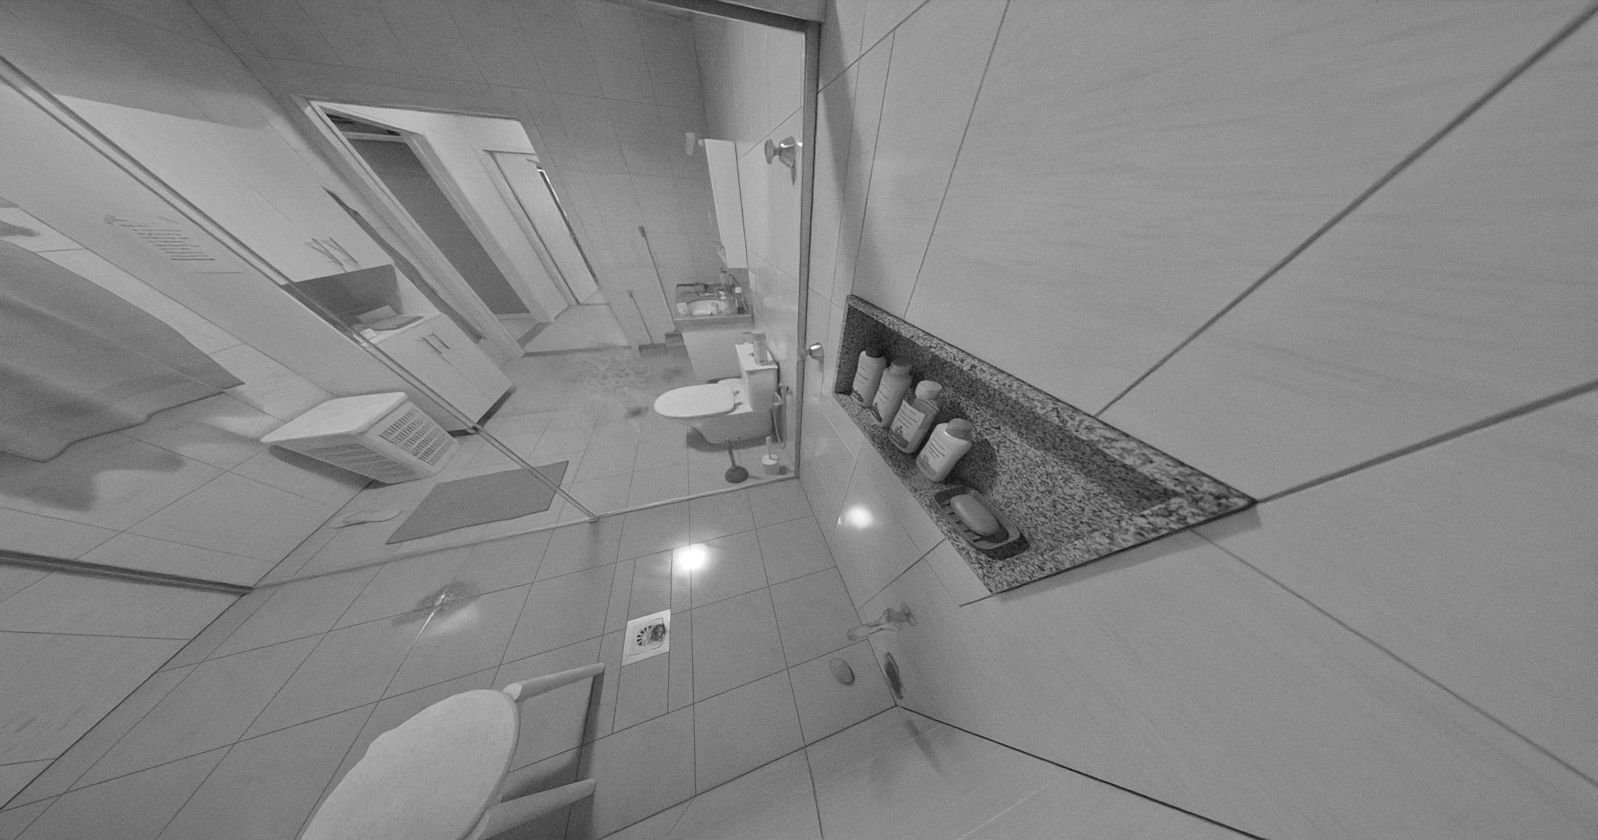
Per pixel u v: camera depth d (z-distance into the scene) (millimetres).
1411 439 135
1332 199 140
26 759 760
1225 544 197
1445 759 144
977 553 434
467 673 961
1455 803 144
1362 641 158
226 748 816
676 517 1471
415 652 1002
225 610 1084
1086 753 330
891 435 621
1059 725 357
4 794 732
